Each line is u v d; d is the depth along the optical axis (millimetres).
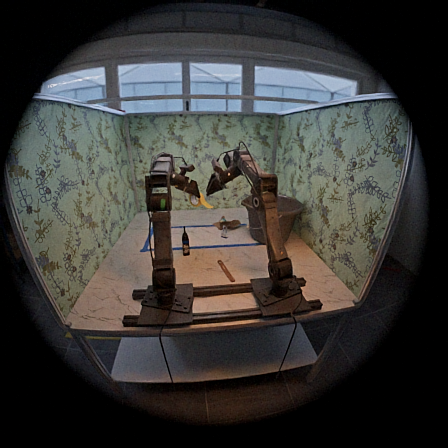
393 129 524
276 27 1754
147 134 1391
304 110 1060
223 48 1781
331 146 859
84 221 816
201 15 1641
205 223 1400
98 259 921
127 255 1023
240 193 1643
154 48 1704
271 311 648
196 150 1471
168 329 621
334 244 872
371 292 1635
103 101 828
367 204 671
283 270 664
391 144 543
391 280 1748
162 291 643
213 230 1297
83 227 806
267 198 700
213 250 1072
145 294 721
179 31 1673
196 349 1028
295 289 729
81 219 793
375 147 613
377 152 607
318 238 1002
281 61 1939
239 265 947
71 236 715
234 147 1490
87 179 850
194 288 765
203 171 1539
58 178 645
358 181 711
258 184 687
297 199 1215
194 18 1647
